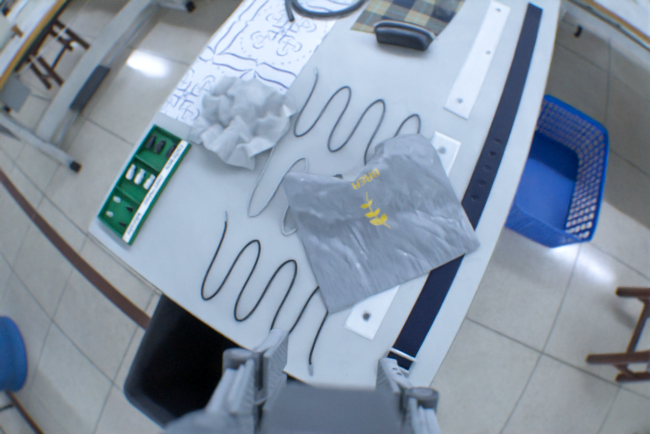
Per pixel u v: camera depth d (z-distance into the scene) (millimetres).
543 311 1243
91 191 1604
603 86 1476
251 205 626
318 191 560
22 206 1652
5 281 1535
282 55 708
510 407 1155
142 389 828
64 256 1525
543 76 640
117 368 1348
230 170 648
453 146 616
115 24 1489
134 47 1850
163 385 935
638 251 1239
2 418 1295
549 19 682
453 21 696
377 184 561
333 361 542
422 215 587
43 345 1408
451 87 650
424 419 153
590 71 1507
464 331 1265
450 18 697
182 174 658
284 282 584
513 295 1277
